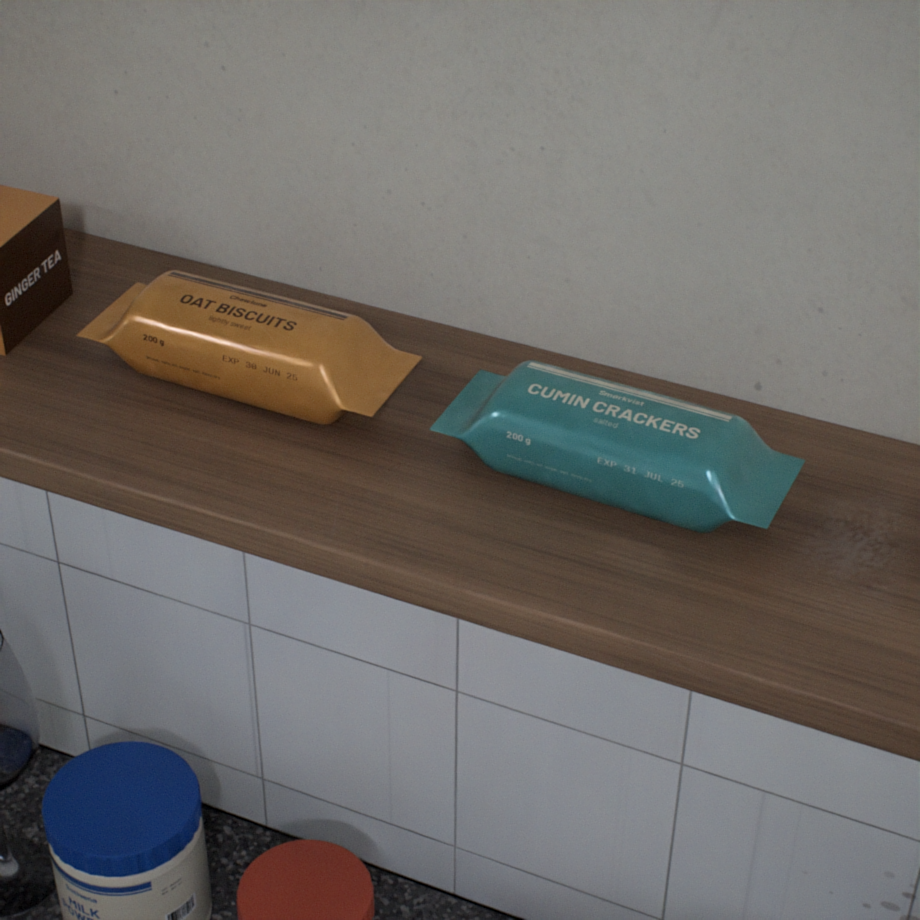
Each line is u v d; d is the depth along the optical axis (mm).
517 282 954
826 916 1117
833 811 1063
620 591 813
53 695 1328
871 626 796
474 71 891
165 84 976
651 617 799
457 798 1201
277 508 857
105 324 936
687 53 838
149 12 953
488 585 815
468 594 813
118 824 1151
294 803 1281
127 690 1286
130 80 985
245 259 1024
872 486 876
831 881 1098
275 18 922
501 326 975
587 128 883
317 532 843
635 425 830
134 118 999
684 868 1147
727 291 903
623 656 794
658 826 1134
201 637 1217
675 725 1077
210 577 1177
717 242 889
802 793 1065
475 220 942
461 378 945
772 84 830
